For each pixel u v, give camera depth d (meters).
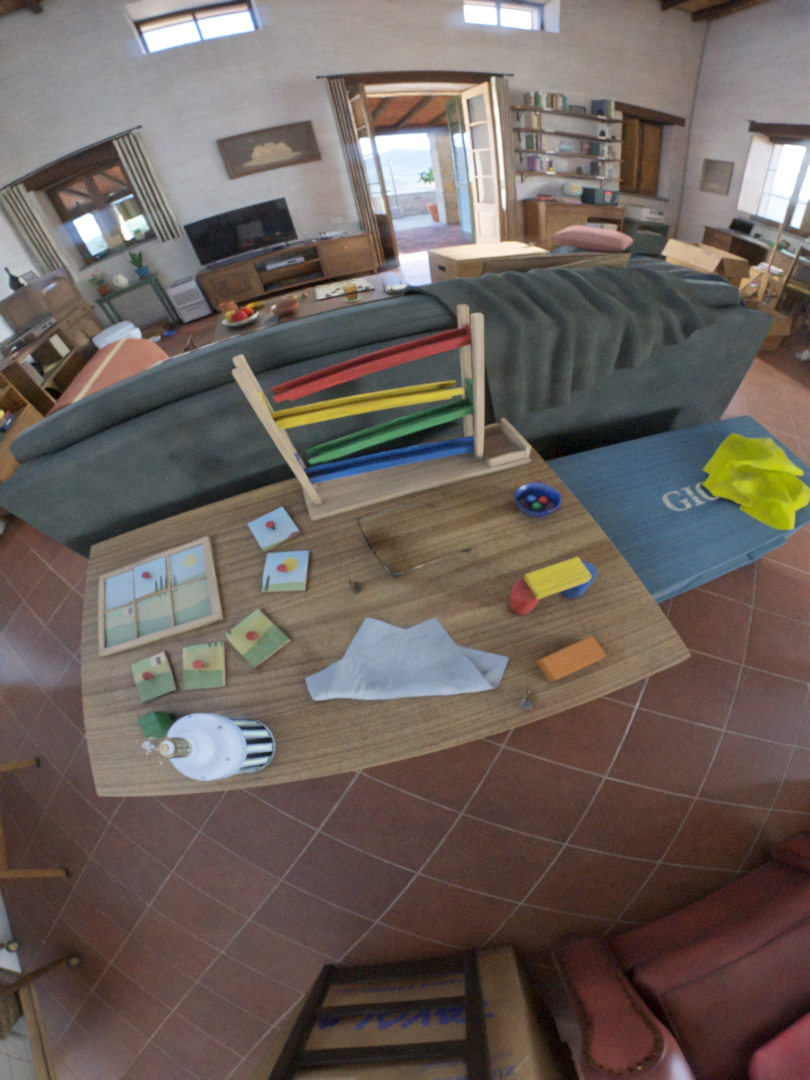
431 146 3.809
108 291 2.615
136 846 0.757
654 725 0.895
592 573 0.515
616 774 0.833
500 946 0.536
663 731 0.880
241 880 0.710
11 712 1.049
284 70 1.072
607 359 0.782
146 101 0.982
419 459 0.709
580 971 0.328
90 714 0.525
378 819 0.834
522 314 0.688
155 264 2.678
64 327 2.128
